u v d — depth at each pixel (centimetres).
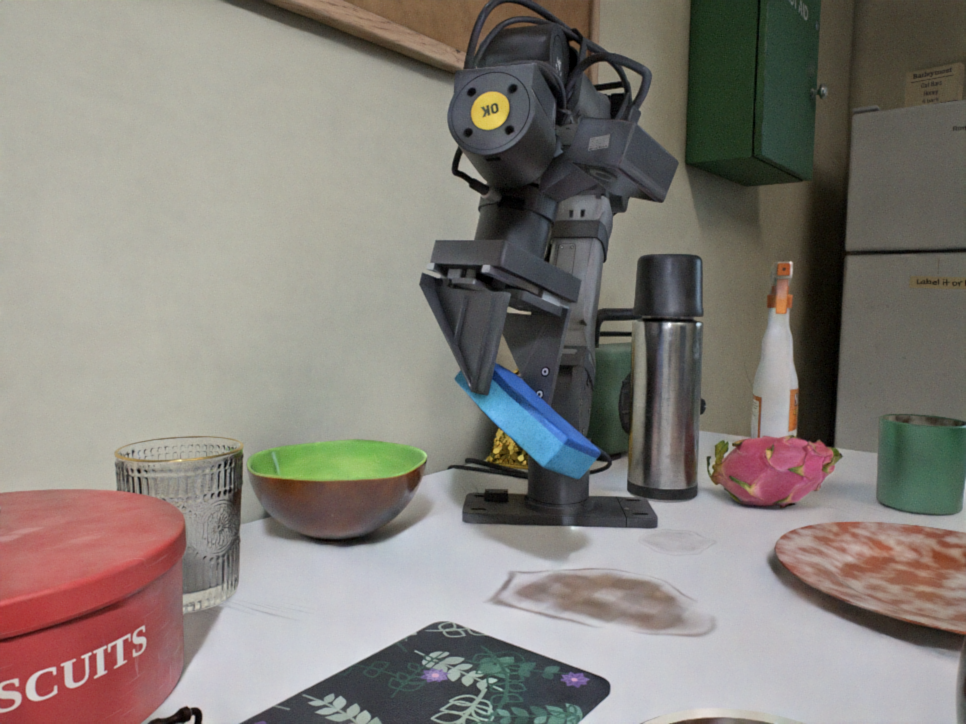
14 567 33.6
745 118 137.7
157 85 61.2
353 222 78.9
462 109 48.2
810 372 230.8
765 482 72.9
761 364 100.8
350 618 48.7
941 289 181.6
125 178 59.6
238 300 68.5
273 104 70.1
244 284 68.9
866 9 244.2
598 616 49.5
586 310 71.9
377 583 54.7
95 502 44.3
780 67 141.8
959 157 177.8
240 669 41.9
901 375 188.1
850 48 245.7
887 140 187.1
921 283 184.1
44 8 54.2
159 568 36.9
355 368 80.4
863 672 42.5
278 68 70.3
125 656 35.0
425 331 89.0
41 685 31.6
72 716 32.7
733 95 138.9
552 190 53.7
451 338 52.3
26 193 54.0
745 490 74.7
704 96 142.3
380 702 38.0
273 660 42.9
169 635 38.6
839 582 52.3
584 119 49.6
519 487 83.2
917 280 184.6
